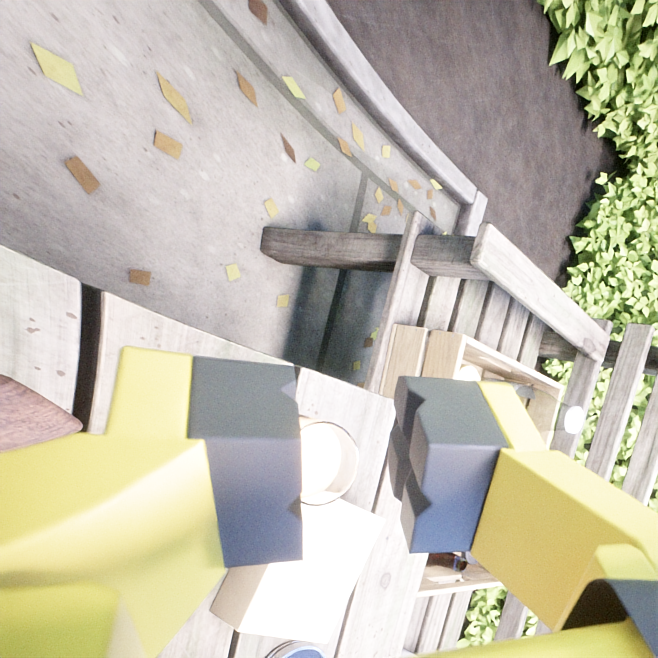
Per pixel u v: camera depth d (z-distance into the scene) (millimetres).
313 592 505
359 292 1300
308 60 1102
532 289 888
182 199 984
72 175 907
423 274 911
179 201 982
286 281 1147
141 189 950
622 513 57
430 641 1239
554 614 67
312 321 1223
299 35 1090
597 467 1135
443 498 63
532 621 1858
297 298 1177
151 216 961
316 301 1216
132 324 375
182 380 51
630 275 1737
